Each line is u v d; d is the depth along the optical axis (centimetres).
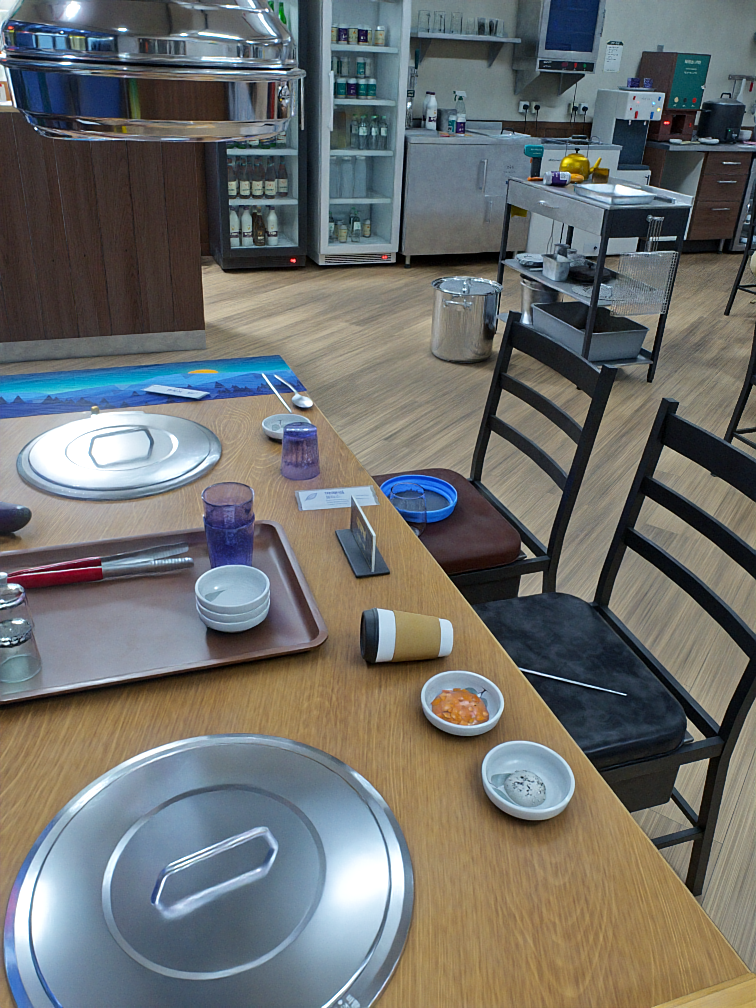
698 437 142.9
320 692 94.3
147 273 390.7
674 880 74.7
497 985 65.5
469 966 66.8
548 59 584.7
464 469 310.8
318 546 121.8
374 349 430.0
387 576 115.7
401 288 543.0
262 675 96.3
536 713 92.9
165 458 141.9
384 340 444.1
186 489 135.3
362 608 108.8
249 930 67.3
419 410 359.8
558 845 77.5
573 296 385.5
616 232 358.6
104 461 140.0
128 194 371.9
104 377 177.5
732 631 135.1
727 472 137.7
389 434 335.8
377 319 478.1
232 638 101.6
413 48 583.0
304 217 554.1
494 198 590.0
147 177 371.4
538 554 186.6
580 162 417.0
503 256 443.5
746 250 504.9
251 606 99.8
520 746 85.4
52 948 65.2
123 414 157.8
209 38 36.2
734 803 175.6
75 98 36.5
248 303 494.7
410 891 71.9
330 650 100.9
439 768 85.1
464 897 72.2
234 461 145.1
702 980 66.7
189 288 400.9
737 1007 53.9
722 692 206.7
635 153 639.7
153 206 378.0
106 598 107.6
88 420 154.6
